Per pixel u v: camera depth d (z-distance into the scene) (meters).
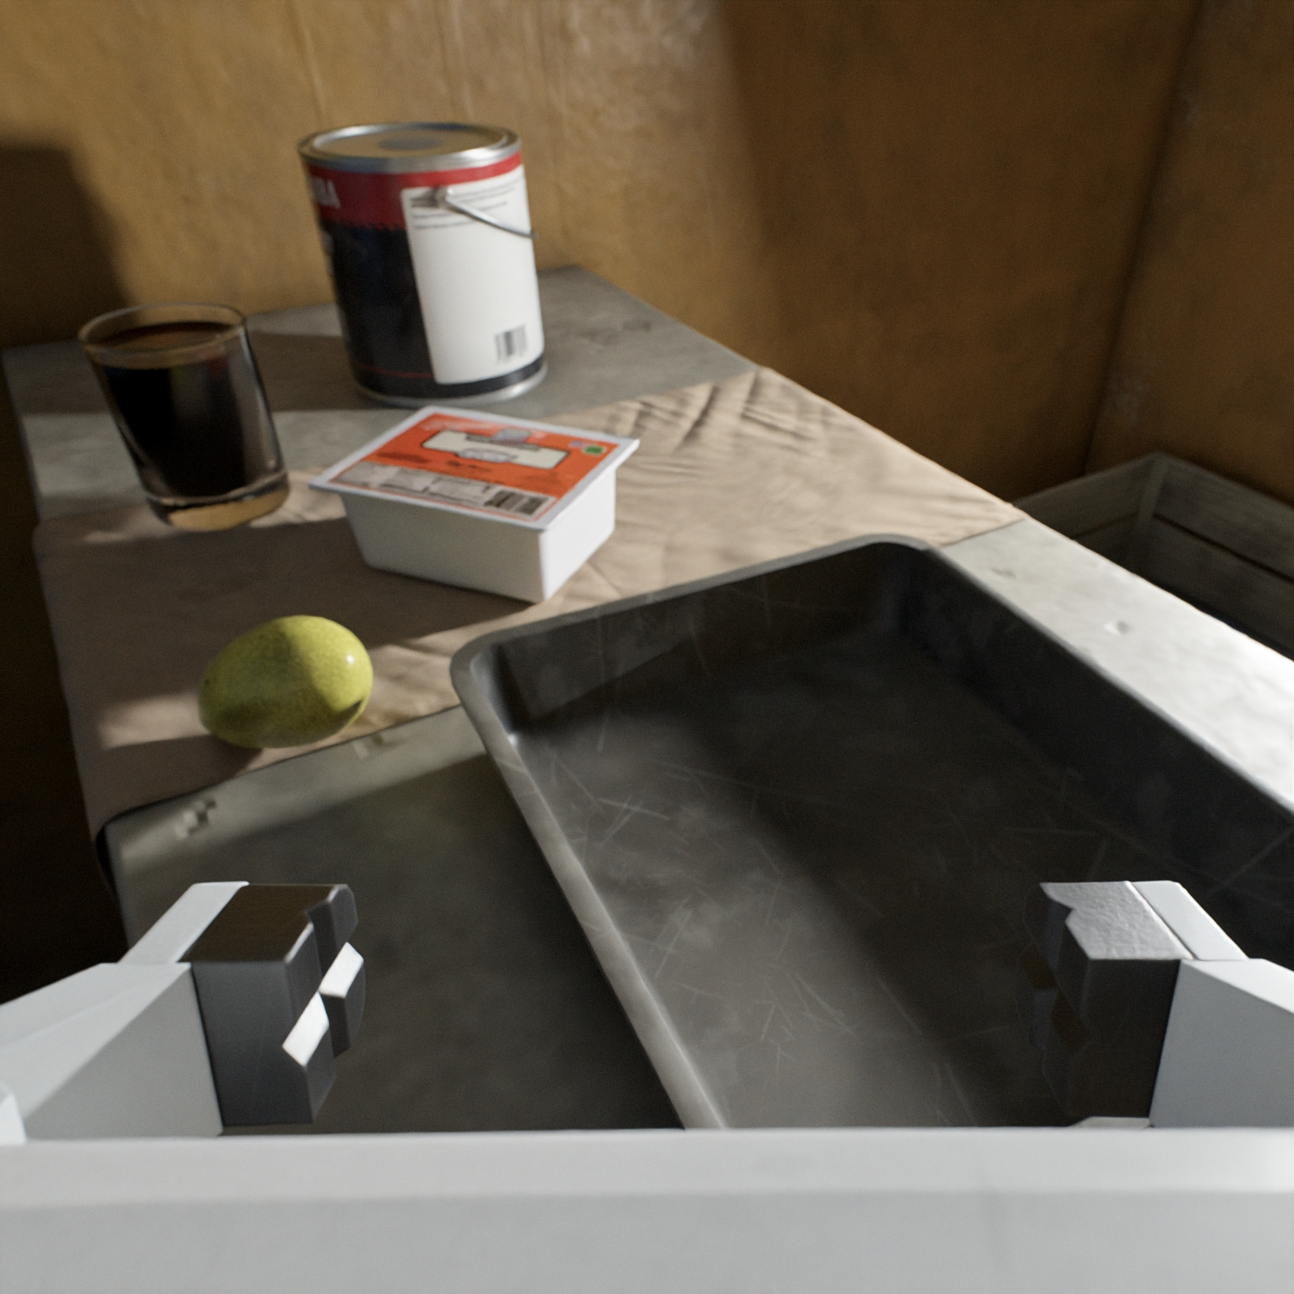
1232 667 0.503
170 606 0.544
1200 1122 0.094
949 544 0.600
